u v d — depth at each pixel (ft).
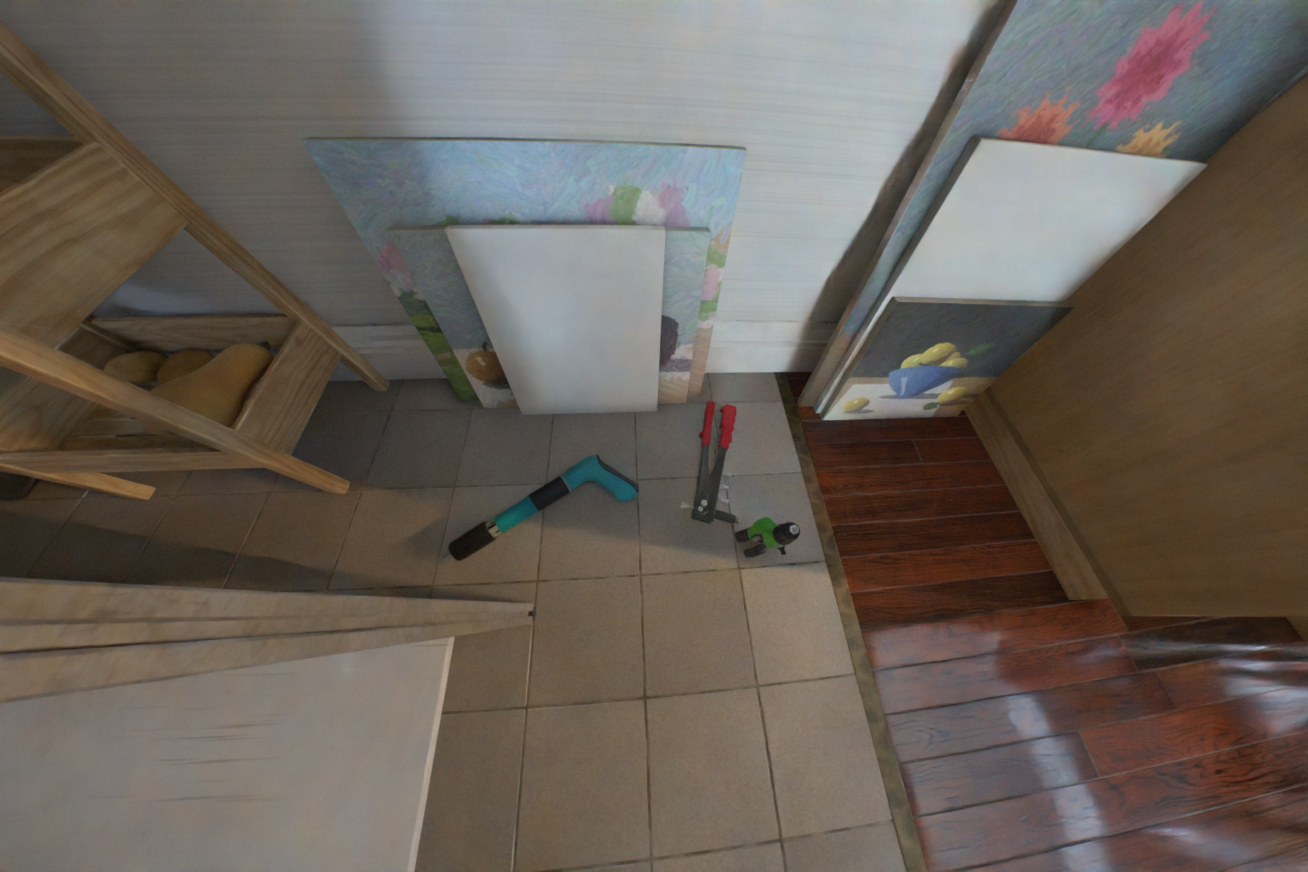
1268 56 1.182
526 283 1.756
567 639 1.882
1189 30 1.121
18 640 0.303
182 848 0.907
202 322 1.916
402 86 1.222
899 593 2.109
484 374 2.301
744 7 1.112
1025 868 1.505
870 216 1.813
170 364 1.843
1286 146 1.309
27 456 1.510
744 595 2.057
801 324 2.504
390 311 2.152
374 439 2.397
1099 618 2.093
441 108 1.291
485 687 1.745
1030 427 2.358
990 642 1.993
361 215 1.526
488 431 2.489
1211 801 1.653
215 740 1.031
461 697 1.715
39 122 1.184
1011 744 1.747
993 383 2.612
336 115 1.275
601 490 2.326
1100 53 1.164
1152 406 1.749
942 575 2.179
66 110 1.046
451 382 2.418
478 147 1.372
